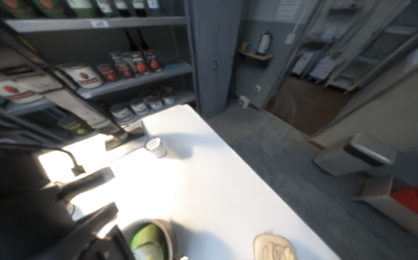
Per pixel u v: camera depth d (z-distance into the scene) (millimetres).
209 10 863
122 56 854
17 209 78
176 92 1504
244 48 1578
